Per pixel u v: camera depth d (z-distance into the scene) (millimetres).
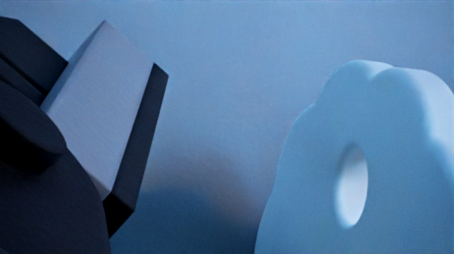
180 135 113
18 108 53
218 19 114
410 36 116
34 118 54
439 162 78
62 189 54
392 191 84
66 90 71
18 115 53
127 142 71
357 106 92
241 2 114
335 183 95
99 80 78
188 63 114
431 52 117
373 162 88
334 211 94
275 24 115
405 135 83
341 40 116
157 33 113
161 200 113
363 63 93
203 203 113
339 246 93
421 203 80
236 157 114
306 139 102
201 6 114
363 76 92
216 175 114
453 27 117
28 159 52
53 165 56
